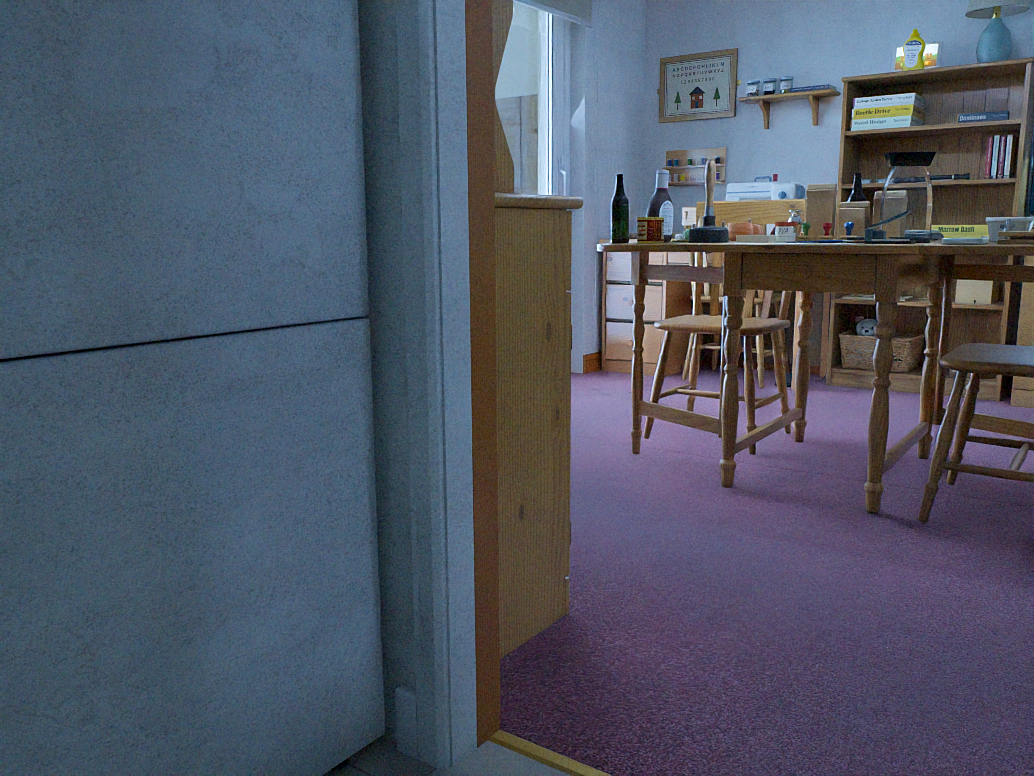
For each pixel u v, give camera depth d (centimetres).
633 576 201.0
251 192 103.4
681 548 218.2
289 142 107.2
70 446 88.6
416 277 117.8
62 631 89.9
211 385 101.5
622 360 484.8
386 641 134.8
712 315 346.4
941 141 418.9
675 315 472.9
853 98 423.7
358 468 122.6
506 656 163.9
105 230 89.3
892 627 174.3
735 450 269.5
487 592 133.2
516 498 162.0
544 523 170.9
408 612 130.9
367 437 123.4
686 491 265.3
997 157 392.3
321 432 116.2
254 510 108.4
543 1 414.8
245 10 100.2
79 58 85.5
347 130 114.7
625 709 145.5
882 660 161.1
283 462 111.4
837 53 443.5
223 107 99.2
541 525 170.1
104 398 91.1
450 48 114.0
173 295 96.4
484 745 135.9
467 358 123.4
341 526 121.0
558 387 170.1
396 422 126.3
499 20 145.5
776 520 238.4
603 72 469.2
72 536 89.7
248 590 108.9
